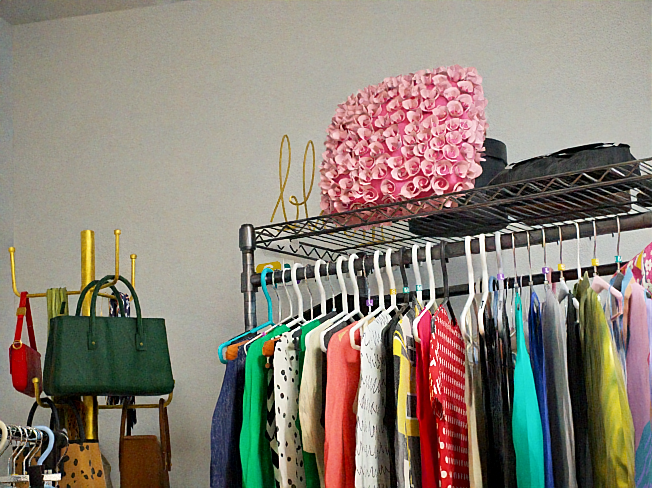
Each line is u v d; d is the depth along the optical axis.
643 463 2.486
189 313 3.784
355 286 2.899
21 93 4.013
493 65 3.694
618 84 3.606
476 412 2.595
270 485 2.763
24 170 3.971
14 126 4.001
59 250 3.905
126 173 3.895
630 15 3.628
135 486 3.101
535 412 2.380
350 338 2.660
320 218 2.974
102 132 3.932
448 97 2.981
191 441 3.725
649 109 3.577
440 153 2.897
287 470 2.695
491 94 3.682
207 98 3.873
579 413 2.474
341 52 3.801
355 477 2.503
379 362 2.687
